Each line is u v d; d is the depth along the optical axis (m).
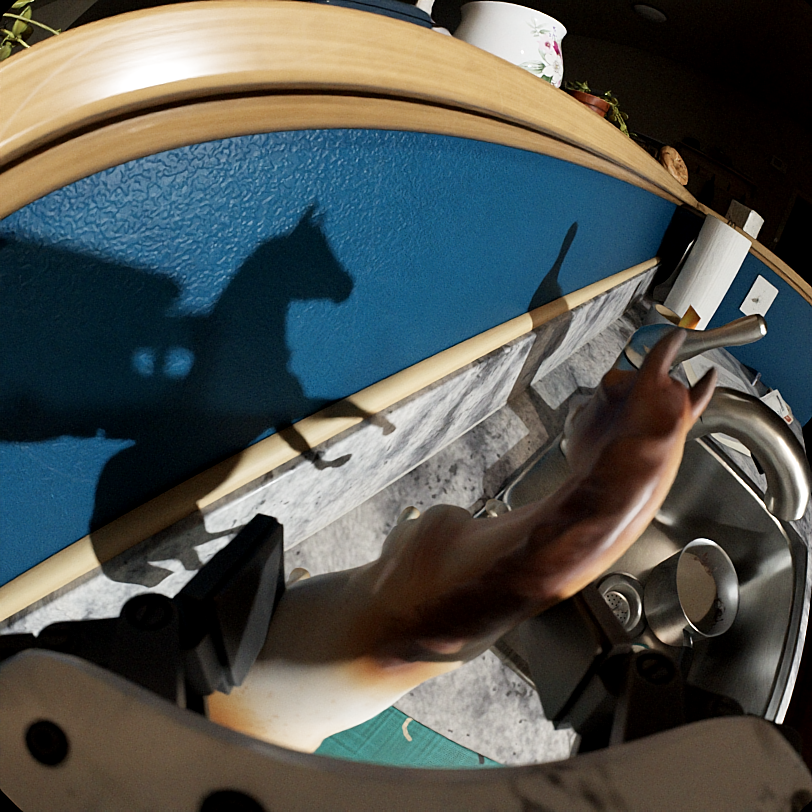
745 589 0.338
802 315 0.455
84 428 0.101
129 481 0.133
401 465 0.300
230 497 0.173
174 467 0.151
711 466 0.402
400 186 0.141
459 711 0.181
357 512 0.285
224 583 0.056
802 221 2.653
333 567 0.249
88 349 0.088
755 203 1.783
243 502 0.177
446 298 0.225
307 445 0.201
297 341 0.163
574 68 2.351
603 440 0.058
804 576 0.241
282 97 0.073
